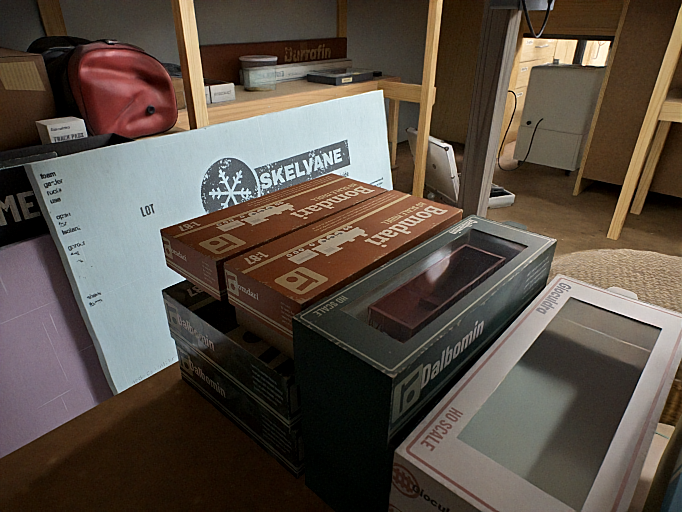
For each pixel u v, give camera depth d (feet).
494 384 0.882
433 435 0.775
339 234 1.201
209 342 1.179
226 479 1.136
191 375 1.373
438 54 10.587
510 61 2.172
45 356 3.117
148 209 3.393
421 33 10.110
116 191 3.202
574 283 1.205
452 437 0.772
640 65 6.731
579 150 8.466
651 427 0.795
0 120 3.459
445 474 0.712
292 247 1.133
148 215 3.401
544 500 0.677
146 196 3.370
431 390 0.881
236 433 1.257
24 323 2.996
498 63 2.123
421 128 6.872
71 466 1.169
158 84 4.023
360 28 8.687
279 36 7.408
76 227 3.035
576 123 8.334
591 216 7.150
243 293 1.051
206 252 1.105
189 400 1.361
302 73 7.261
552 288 1.183
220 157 3.808
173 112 4.152
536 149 8.956
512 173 8.986
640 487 1.127
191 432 1.260
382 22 9.080
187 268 1.182
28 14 4.982
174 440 1.237
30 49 4.213
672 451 0.936
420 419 0.879
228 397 1.244
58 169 2.913
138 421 1.293
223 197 3.882
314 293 0.949
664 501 0.649
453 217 1.315
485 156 2.319
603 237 6.500
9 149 3.556
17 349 2.986
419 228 1.232
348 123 4.999
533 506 0.668
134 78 3.872
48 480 1.135
